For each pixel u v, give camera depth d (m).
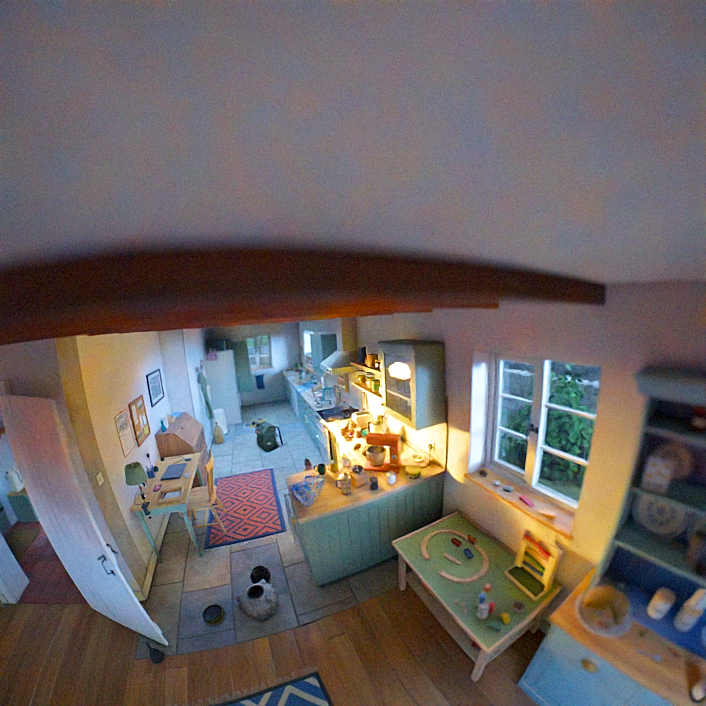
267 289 0.434
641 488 0.816
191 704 0.802
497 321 1.699
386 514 2.091
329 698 1.013
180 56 0.079
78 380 1.460
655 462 0.783
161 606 1.491
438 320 2.241
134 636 1.145
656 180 0.183
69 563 1.126
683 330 0.783
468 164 0.214
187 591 1.711
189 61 0.084
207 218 0.292
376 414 3.525
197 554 2.167
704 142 0.107
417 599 1.796
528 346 1.510
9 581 0.908
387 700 1.006
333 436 3.635
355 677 1.168
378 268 0.523
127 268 0.327
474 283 0.648
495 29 0.079
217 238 0.371
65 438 0.963
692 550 0.605
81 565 1.102
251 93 0.118
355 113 0.148
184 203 0.241
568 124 0.141
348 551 1.959
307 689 1.063
